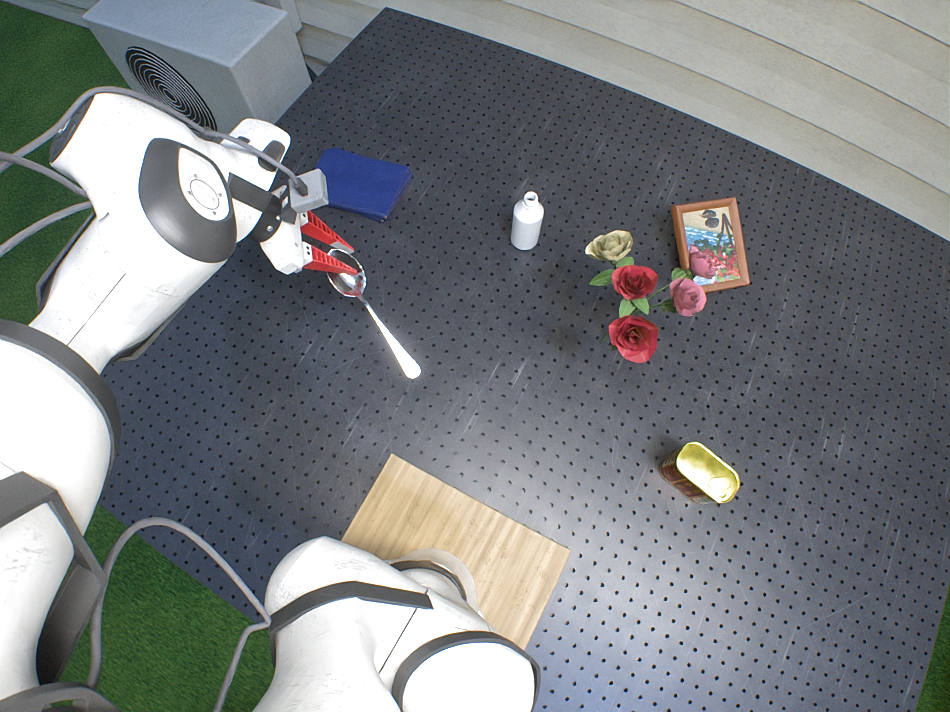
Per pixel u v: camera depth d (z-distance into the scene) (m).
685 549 0.759
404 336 0.889
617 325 0.656
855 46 0.878
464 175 1.012
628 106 1.081
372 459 0.813
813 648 0.698
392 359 0.874
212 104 1.577
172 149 0.348
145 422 0.835
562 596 0.738
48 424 0.177
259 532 0.772
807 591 0.729
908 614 0.707
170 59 1.443
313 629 0.342
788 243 0.955
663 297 0.913
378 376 0.863
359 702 0.280
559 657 0.707
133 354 0.411
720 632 0.713
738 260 0.905
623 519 0.777
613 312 0.903
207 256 0.354
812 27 0.896
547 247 0.951
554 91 1.097
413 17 1.195
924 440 0.810
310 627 0.345
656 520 0.775
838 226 0.971
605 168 1.018
